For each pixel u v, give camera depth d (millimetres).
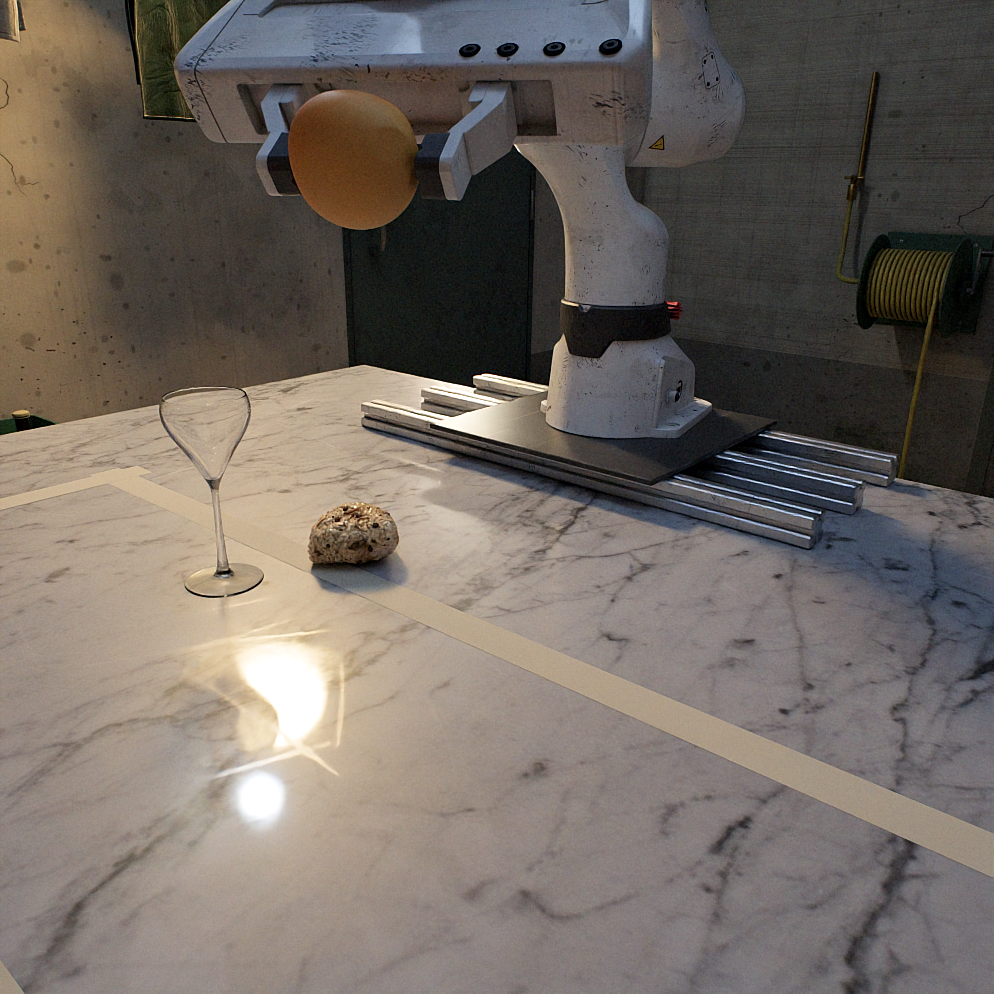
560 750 474
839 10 2942
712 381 3625
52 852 397
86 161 1897
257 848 402
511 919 365
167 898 373
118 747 471
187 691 523
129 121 1946
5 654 560
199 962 343
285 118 342
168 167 2040
